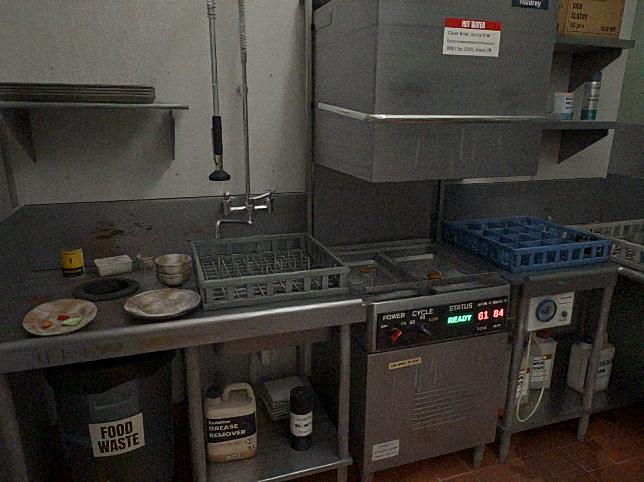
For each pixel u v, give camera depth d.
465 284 1.943
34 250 1.841
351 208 2.177
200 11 1.837
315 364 2.296
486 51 1.477
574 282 1.848
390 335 1.641
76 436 1.572
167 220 1.973
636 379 2.396
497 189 2.471
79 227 1.871
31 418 1.824
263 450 1.816
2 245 1.555
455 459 2.096
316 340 1.700
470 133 1.536
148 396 1.606
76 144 1.819
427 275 1.957
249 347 1.621
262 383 2.257
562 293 1.890
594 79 2.251
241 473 1.701
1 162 1.725
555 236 2.123
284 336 1.654
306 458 1.776
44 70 1.725
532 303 1.850
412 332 1.683
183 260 1.749
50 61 1.723
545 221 2.332
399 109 1.435
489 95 1.522
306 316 1.506
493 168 1.600
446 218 2.416
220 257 1.975
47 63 1.722
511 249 1.869
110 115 1.831
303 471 1.716
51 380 1.510
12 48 1.677
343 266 1.651
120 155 1.879
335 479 1.977
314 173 2.077
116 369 1.492
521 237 2.160
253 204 1.953
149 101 1.557
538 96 1.583
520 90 1.554
